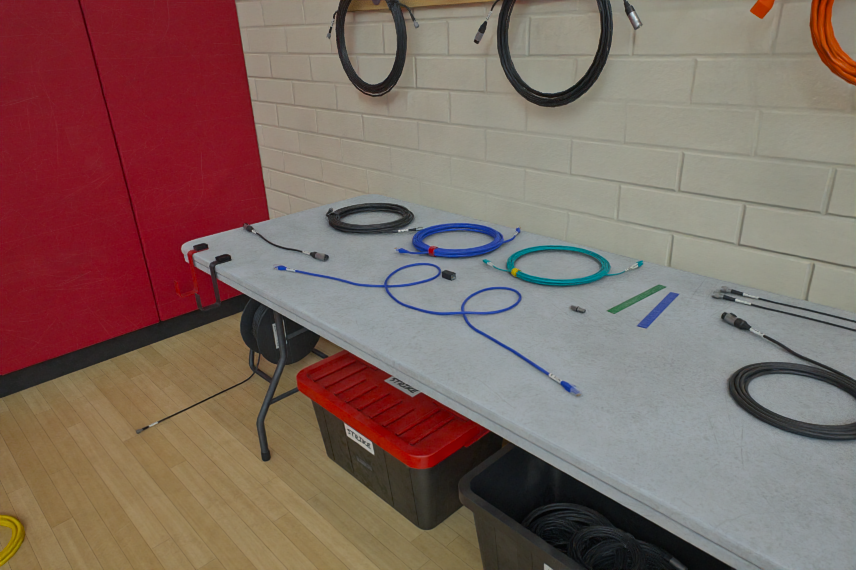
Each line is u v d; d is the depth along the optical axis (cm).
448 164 201.3
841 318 122.8
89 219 247.7
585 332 122.2
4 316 236.5
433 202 212.3
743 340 116.7
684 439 90.8
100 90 238.7
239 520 179.8
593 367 110.0
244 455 206.8
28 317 242.1
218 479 196.5
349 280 152.3
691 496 80.2
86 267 251.6
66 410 237.0
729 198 139.4
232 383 249.0
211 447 211.6
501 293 141.2
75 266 248.7
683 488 81.6
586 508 161.5
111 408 236.7
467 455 171.4
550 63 162.2
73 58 230.2
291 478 195.2
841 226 125.4
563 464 91.0
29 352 245.7
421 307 136.1
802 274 133.3
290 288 149.3
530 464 164.6
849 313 125.1
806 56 121.0
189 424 224.6
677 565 142.0
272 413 228.4
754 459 86.3
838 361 108.8
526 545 131.2
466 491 144.1
